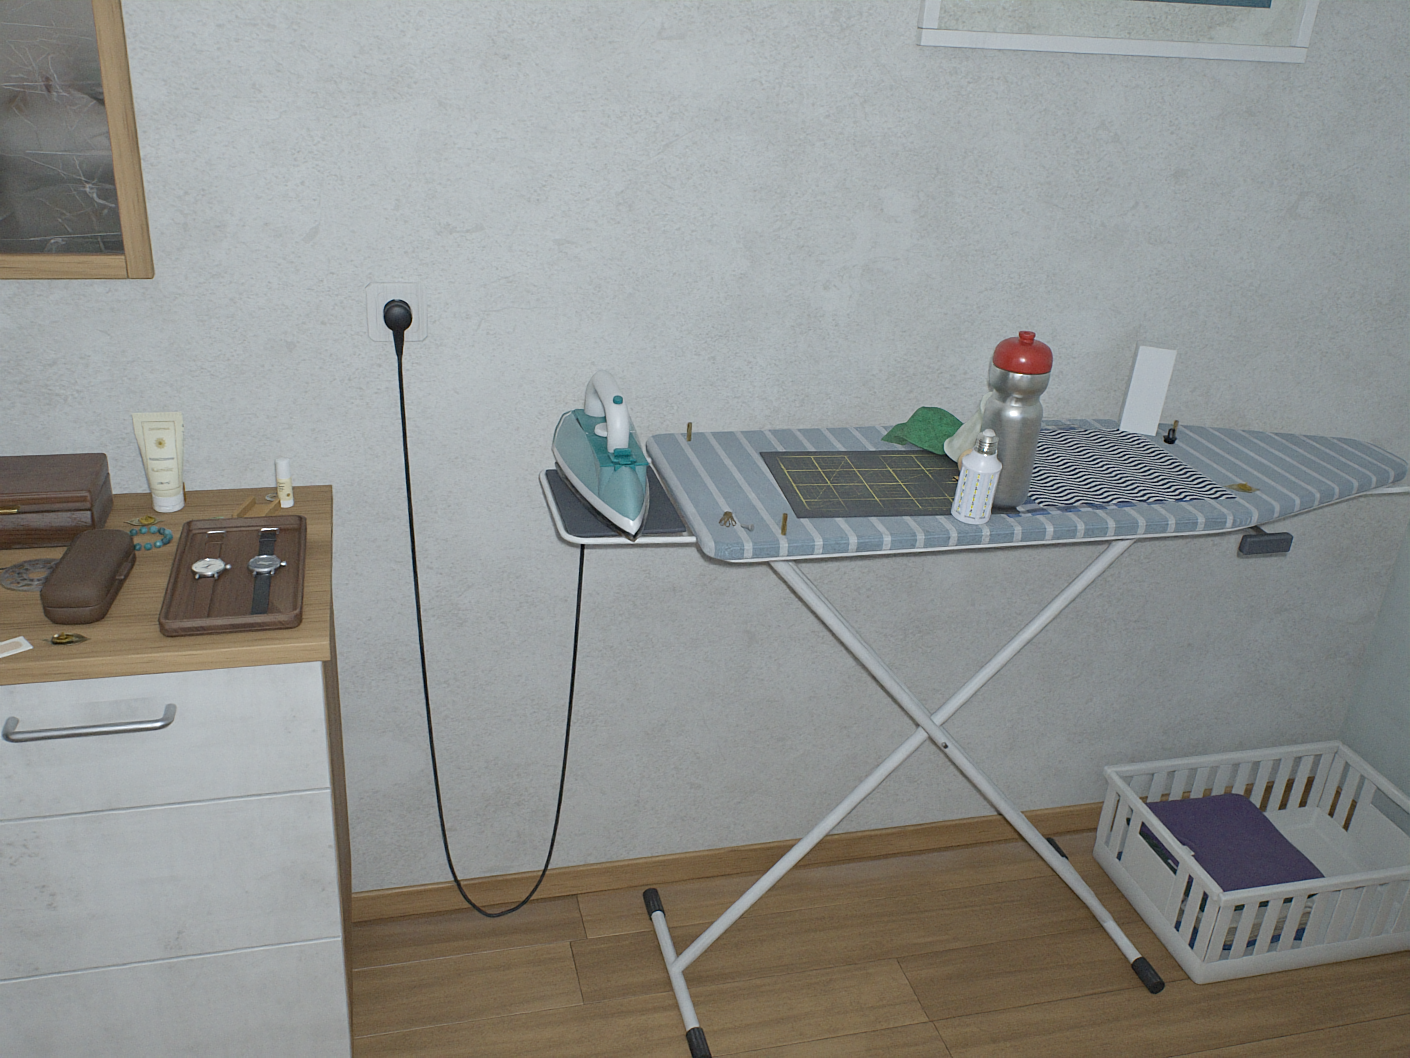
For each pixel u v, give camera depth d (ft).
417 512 6.045
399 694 6.441
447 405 5.857
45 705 4.473
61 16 4.789
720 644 6.807
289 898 5.083
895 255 6.103
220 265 5.347
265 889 5.035
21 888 4.758
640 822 7.186
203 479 5.717
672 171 5.659
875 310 6.200
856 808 7.554
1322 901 6.837
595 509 5.230
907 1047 6.377
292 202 5.313
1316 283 6.785
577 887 7.221
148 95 5.009
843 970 6.831
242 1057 5.367
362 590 6.145
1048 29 5.791
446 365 5.776
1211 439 6.396
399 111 5.267
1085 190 6.210
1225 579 7.519
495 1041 6.254
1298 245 6.655
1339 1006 6.813
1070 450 6.114
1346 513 7.538
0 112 4.872
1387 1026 6.704
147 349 5.417
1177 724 7.931
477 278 5.643
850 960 6.902
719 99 5.577
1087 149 6.120
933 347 6.367
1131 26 5.885
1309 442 6.445
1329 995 6.883
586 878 7.209
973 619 7.169
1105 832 7.664
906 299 6.217
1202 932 6.794
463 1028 6.316
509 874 7.085
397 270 5.540
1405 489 6.247
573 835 7.105
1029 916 7.307
